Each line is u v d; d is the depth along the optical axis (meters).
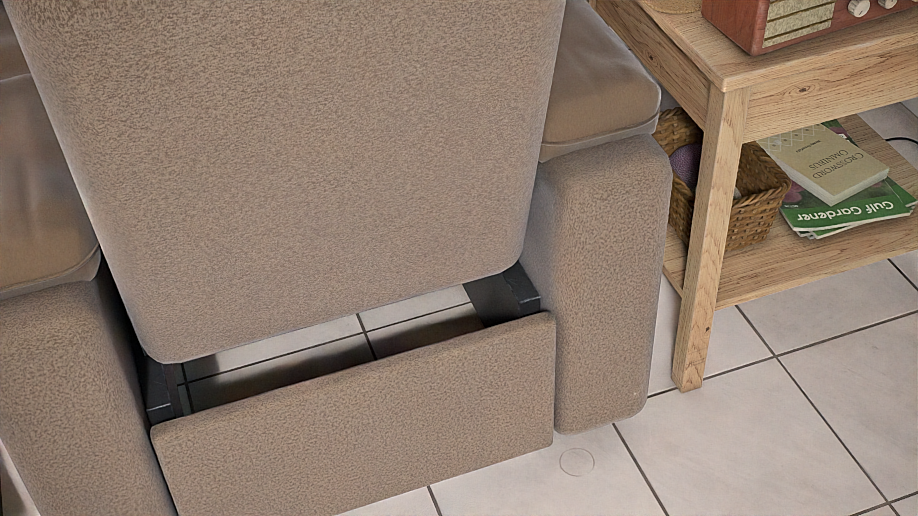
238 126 1.037
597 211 1.354
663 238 1.438
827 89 1.475
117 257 1.151
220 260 1.203
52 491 1.342
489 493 1.677
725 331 1.897
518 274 1.545
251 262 1.227
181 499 1.433
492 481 1.693
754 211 1.719
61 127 0.978
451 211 1.282
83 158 1.009
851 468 1.682
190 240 1.155
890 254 1.774
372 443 1.494
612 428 1.756
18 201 1.224
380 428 1.479
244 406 1.380
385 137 1.127
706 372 1.832
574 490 1.674
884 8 1.420
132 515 1.421
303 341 1.921
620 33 1.682
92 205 1.077
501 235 1.365
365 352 1.896
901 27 1.431
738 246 1.777
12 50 1.459
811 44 1.411
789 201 1.817
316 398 1.397
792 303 1.938
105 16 0.878
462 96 1.115
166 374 1.469
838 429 1.736
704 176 1.517
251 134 1.052
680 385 1.793
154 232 1.124
